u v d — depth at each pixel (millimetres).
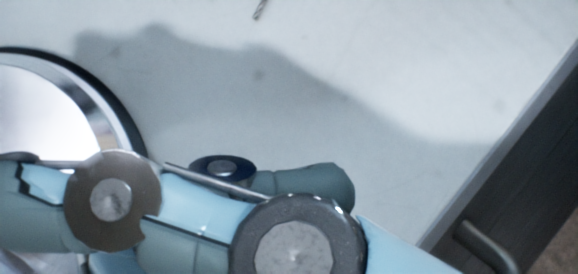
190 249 208
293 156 411
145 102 423
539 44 410
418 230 398
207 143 416
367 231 205
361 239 201
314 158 410
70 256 362
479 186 424
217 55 424
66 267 364
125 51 429
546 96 423
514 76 408
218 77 422
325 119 413
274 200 204
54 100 402
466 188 403
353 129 411
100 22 434
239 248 203
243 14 427
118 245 210
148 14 432
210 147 416
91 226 212
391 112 410
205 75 423
